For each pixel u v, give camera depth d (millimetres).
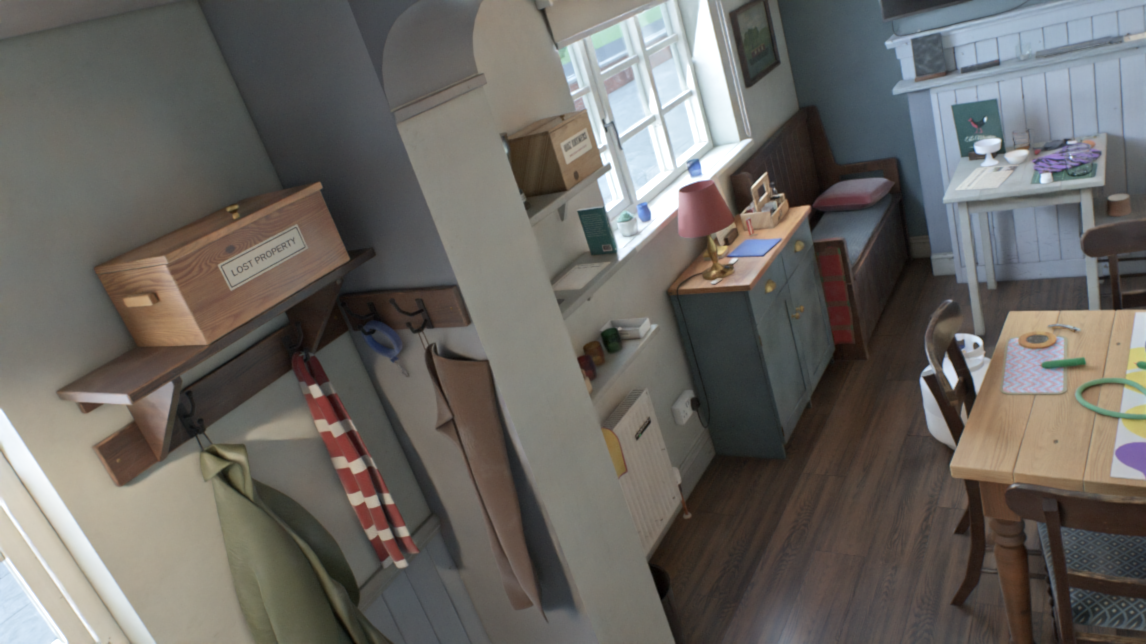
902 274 4822
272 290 1577
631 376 3206
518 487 2013
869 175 4895
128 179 1642
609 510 2223
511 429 1916
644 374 3289
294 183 1906
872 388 3828
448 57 1758
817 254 3955
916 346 4042
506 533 1954
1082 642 1862
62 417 1525
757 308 3305
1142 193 3838
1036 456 1980
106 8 1528
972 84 3991
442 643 2306
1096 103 3768
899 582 2724
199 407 1724
